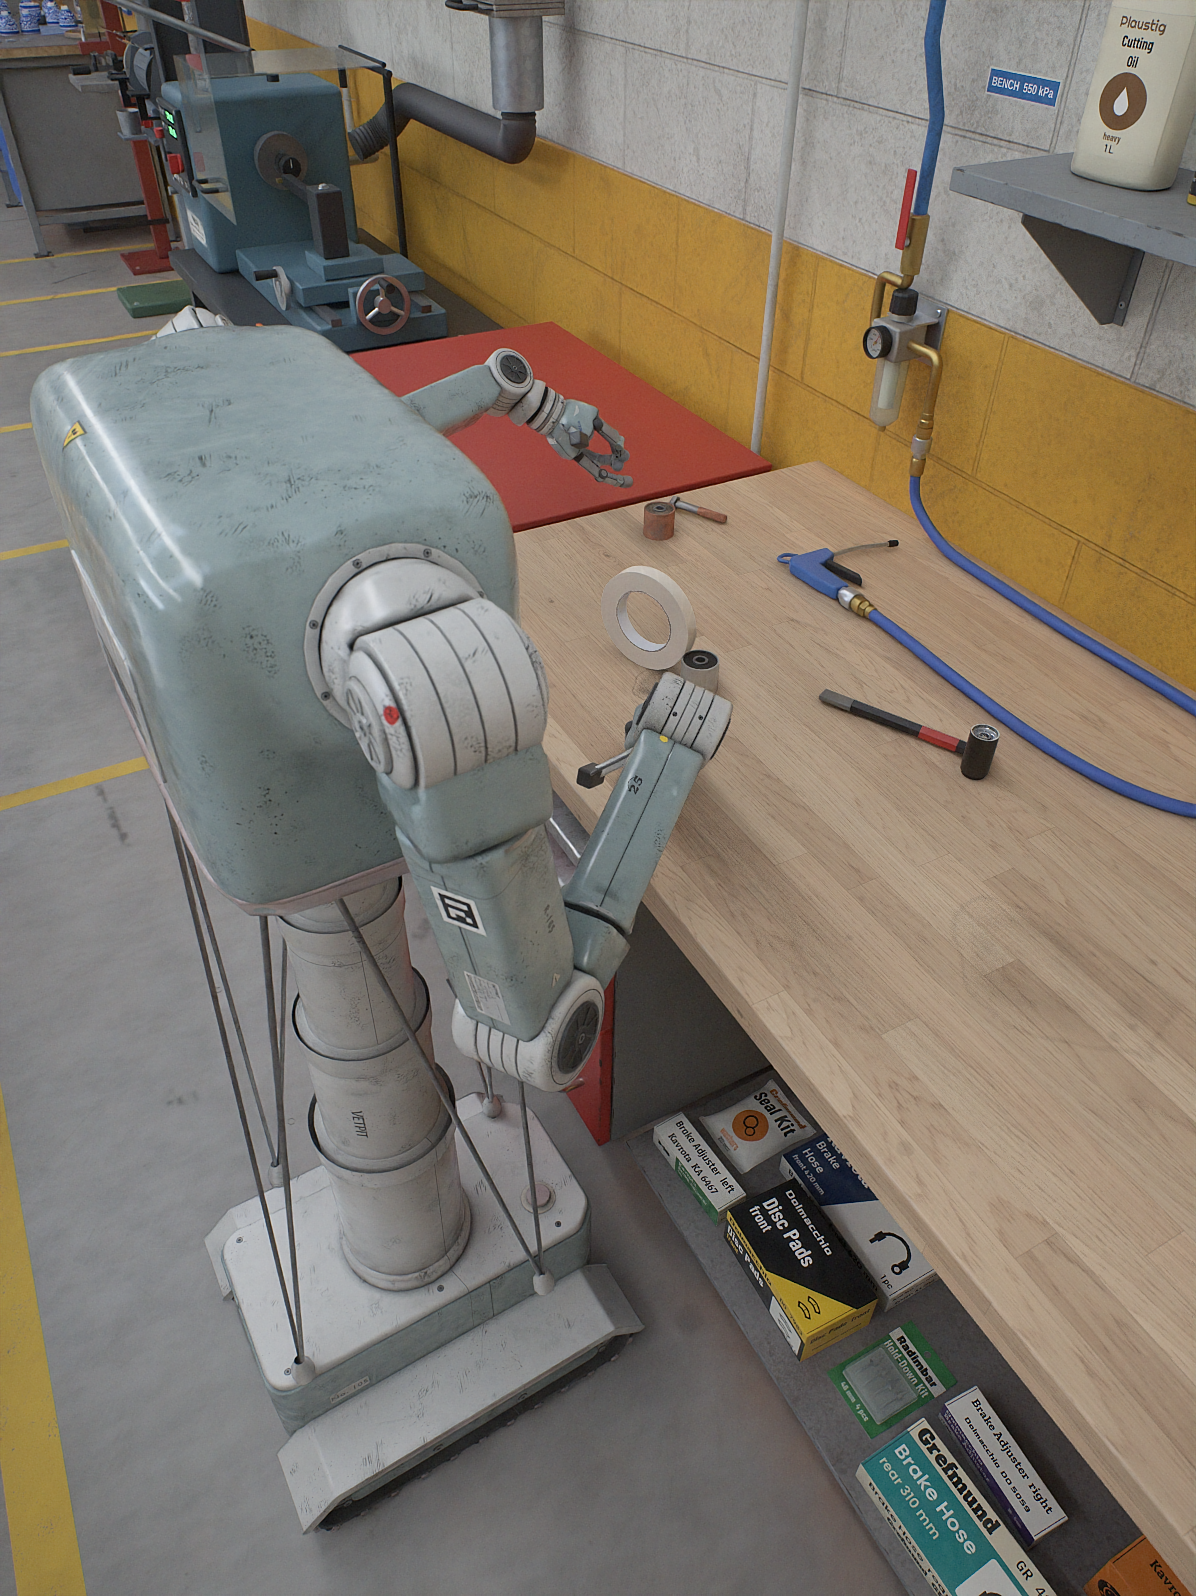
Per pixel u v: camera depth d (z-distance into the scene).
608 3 1.970
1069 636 1.430
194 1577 1.412
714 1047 1.650
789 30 1.606
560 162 2.283
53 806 2.522
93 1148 1.869
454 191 2.777
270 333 0.891
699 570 1.560
